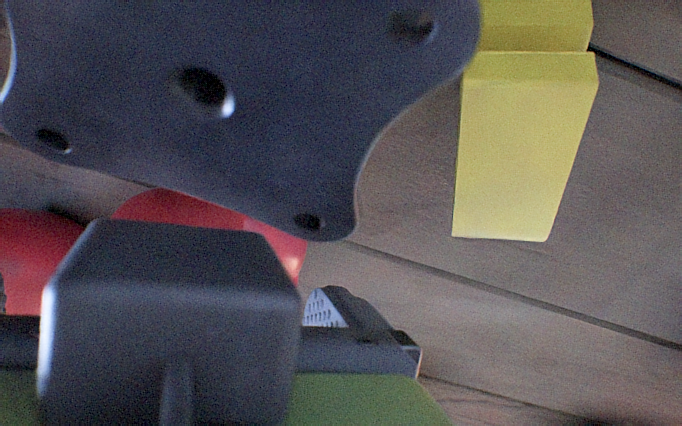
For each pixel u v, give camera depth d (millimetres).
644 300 311
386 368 105
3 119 93
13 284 266
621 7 171
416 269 319
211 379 70
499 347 391
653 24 174
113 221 91
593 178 236
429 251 301
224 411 72
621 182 235
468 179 159
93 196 303
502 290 329
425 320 372
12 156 283
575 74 128
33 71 82
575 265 292
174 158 95
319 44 71
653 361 374
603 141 218
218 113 85
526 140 143
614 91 197
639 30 176
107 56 78
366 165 250
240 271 76
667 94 196
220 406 72
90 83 83
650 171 227
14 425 68
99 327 65
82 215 321
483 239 284
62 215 325
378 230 291
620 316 330
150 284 66
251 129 86
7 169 293
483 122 140
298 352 104
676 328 333
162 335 67
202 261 77
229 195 102
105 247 76
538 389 447
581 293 315
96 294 64
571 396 449
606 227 262
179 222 224
